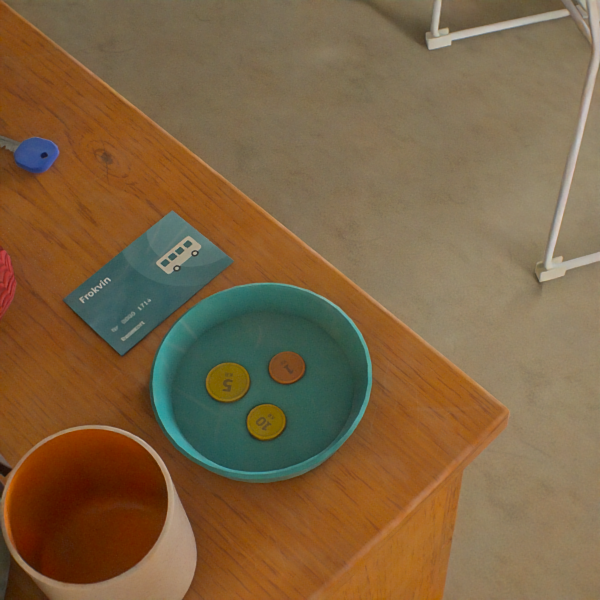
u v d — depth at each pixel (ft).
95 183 2.287
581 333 5.128
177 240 2.187
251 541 1.857
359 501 1.882
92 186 2.283
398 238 5.480
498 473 4.791
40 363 2.068
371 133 5.844
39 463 1.714
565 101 5.883
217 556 1.846
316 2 6.403
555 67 6.019
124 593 1.603
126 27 6.406
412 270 5.376
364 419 1.964
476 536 4.645
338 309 2.006
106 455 1.779
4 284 2.012
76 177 2.299
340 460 1.925
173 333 2.006
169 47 6.288
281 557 1.838
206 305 2.036
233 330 2.059
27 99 2.430
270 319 2.066
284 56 6.185
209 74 6.151
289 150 5.820
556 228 4.985
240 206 2.229
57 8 6.547
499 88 5.959
